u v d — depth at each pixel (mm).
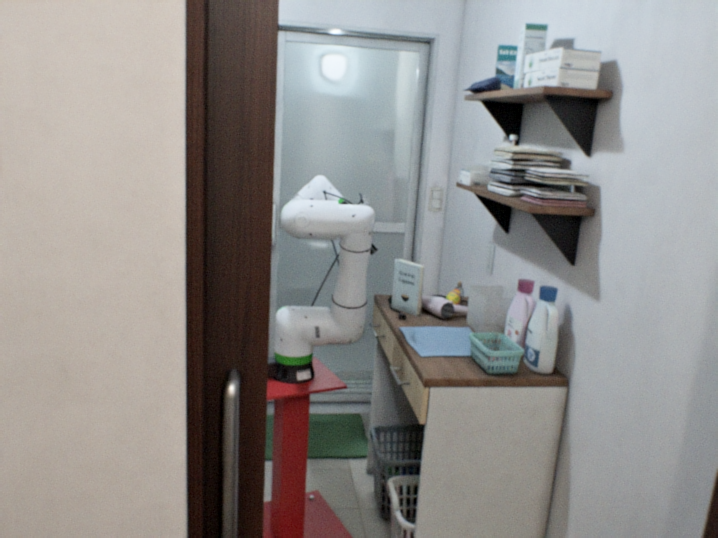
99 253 703
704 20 1317
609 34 1693
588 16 1809
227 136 735
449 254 3131
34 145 667
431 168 3168
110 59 657
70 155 674
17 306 705
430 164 3162
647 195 1504
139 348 736
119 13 648
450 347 2050
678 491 1359
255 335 798
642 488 1489
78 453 757
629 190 1581
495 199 1963
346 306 2100
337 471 2848
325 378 2213
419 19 2985
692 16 1356
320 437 3132
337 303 2112
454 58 3052
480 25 2756
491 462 1889
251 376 811
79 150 674
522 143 2263
